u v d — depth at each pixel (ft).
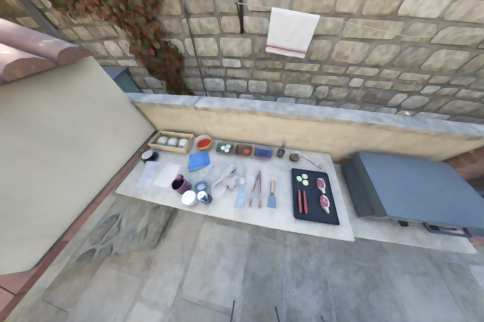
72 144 1.927
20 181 1.471
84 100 1.999
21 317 1.497
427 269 3.539
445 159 2.560
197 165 2.849
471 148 2.186
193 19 4.237
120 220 2.858
